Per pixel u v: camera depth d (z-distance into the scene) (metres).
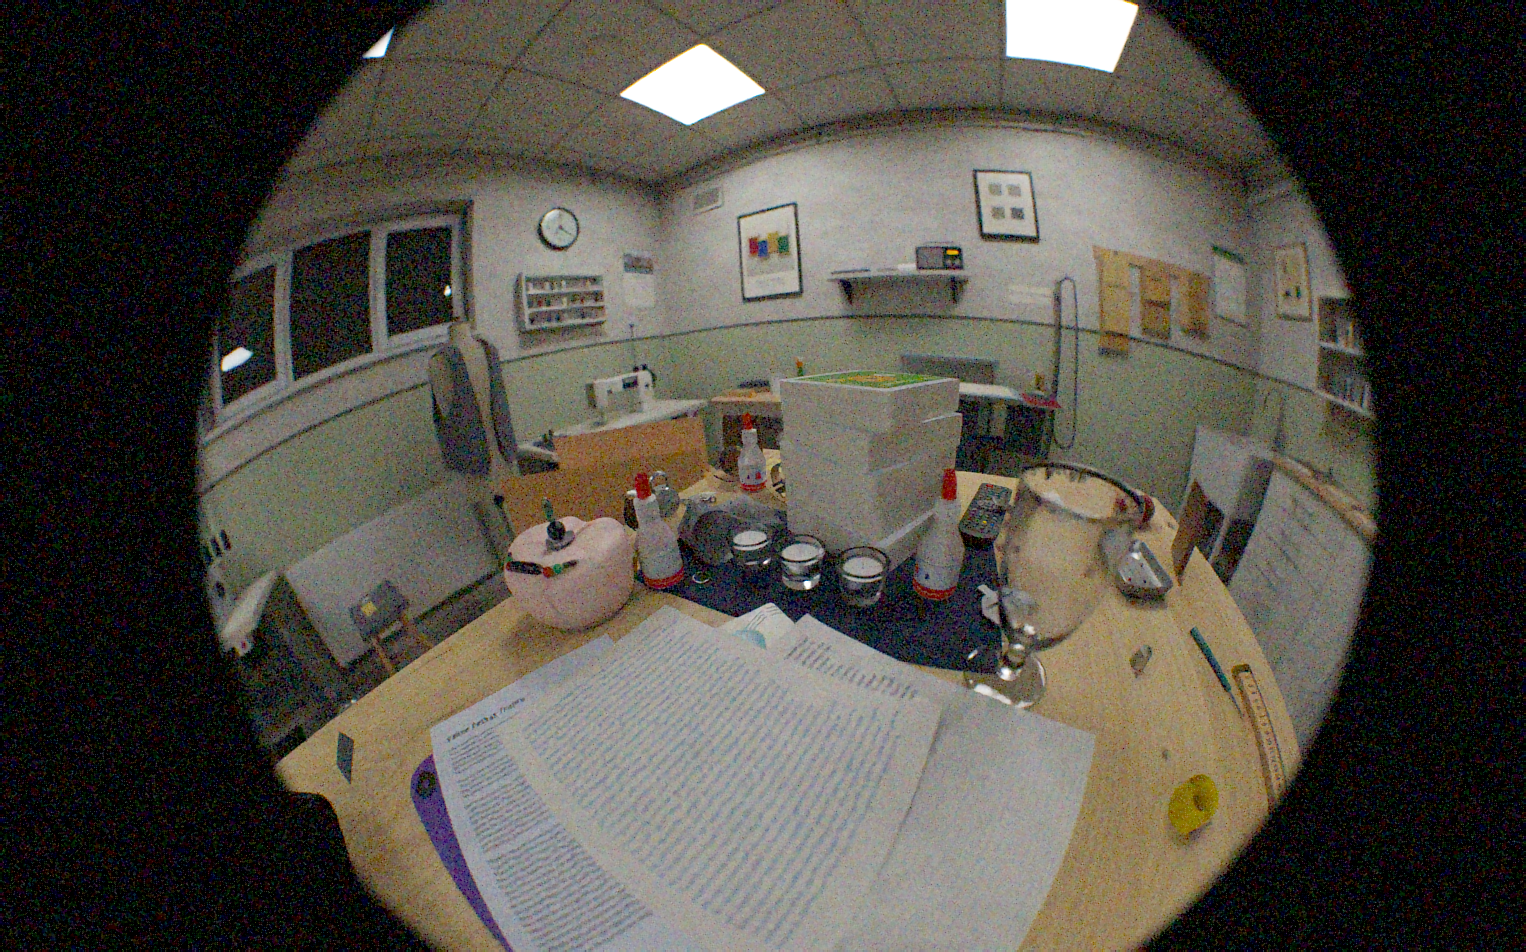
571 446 1.392
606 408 2.308
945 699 0.217
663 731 0.201
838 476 0.364
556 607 0.265
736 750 0.191
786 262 2.043
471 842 0.077
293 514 0.489
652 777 0.165
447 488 1.285
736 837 0.131
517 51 0.390
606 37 0.525
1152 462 1.378
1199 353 1.008
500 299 1.445
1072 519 0.137
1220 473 0.882
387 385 0.958
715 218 2.129
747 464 0.575
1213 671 0.128
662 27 0.565
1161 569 0.256
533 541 0.311
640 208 2.135
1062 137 0.955
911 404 0.331
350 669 0.664
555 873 0.084
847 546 0.390
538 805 0.126
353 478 0.831
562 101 0.851
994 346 1.685
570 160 1.442
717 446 2.869
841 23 0.625
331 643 0.566
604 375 2.244
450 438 1.020
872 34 0.677
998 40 0.517
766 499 0.569
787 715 0.220
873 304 1.920
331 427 0.690
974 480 0.582
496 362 1.184
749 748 0.193
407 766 0.104
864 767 0.176
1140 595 0.246
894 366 2.006
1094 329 1.355
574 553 0.288
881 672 0.251
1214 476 0.935
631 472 1.005
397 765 0.098
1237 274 0.636
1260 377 0.732
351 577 0.754
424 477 1.217
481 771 0.133
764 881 0.105
